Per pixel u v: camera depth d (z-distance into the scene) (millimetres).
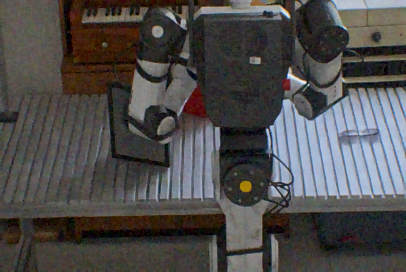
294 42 3028
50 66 4711
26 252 4205
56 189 3516
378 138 3777
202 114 3909
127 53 4267
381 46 4261
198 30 3049
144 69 3108
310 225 4730
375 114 3903
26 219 4282
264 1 4239
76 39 4240
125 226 4594
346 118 3883
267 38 2937
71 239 4684
